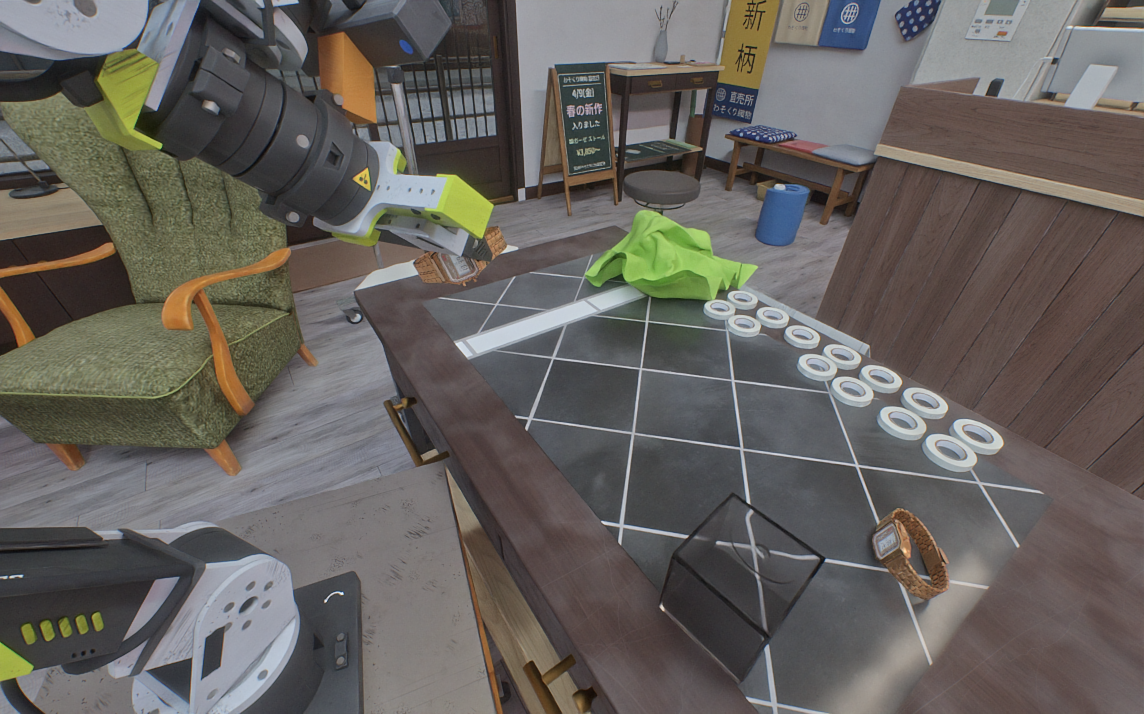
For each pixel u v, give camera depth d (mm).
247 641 296
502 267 841
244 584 283
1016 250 1297
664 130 4095
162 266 1654
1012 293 1336
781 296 2522
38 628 196
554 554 406
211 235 1619
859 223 1614
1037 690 333
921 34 2882
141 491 1446
